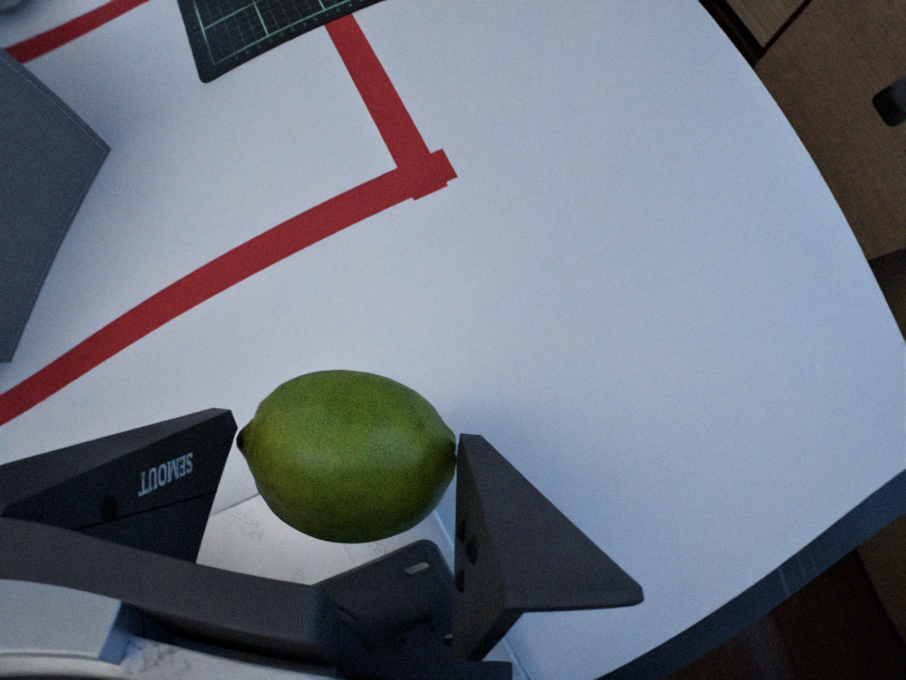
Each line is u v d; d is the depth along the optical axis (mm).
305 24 333
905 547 814
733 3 415
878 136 339
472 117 322
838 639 1009
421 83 326
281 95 327
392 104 324
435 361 302
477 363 302
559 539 75
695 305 305
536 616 282
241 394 301
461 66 328
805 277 307
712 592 281
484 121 322
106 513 77
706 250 309
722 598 280
